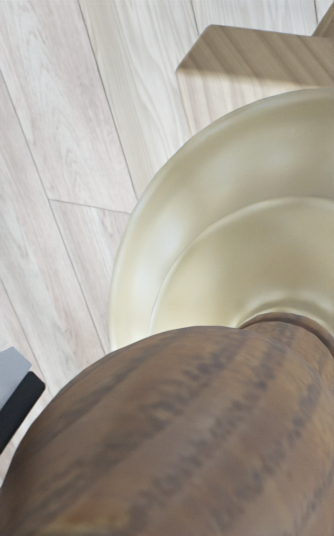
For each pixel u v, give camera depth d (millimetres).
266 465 80
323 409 95
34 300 2544
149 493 71
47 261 2422
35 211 2313
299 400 90
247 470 78
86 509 68
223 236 167
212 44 413
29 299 2548
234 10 1777
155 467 73
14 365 91
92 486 70
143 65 1926
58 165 2186
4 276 2517
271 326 140
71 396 84
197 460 75
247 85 399
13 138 2174
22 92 2074
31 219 2336
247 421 82
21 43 1986
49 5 1900
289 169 195
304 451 85
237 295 164
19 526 68
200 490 73
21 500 73
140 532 67
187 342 91
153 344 91
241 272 165
